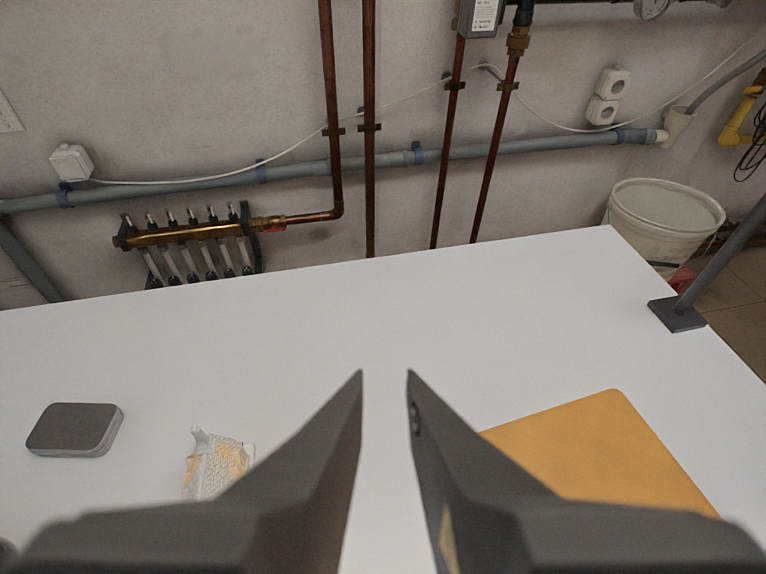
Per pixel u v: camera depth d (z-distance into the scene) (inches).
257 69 37.53
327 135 40.67
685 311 23.61
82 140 38.71
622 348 22.80
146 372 21.60
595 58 43.30
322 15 32.89
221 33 34.85
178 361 22.10
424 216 54.22
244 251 48.66
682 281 56.04
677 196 54.04
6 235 42.29
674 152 55.06
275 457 3.06
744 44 44.75
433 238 53.31
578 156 52.25
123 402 20.37
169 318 24.20
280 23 35.28
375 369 21.82
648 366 21.97
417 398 4.00
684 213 54.24
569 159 52.31
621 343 23.05
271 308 24.79
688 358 22.33
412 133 45.31
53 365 21.85
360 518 16.78
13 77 33.94
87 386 20.98
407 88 41.61
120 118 38.05
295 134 42.67
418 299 25.36
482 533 2.28
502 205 55.66
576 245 29.05
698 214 52.60
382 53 38.73
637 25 41.63
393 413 20.06
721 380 21.35
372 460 18.45
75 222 44.61
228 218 48.32
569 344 22.99
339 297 25.45
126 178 42.30
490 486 2.70
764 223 67.05
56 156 37.40
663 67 45.61
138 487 17.55
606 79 43.79
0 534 16.18
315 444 3.23
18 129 36.72
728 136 51.46
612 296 25.59
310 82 39.28
